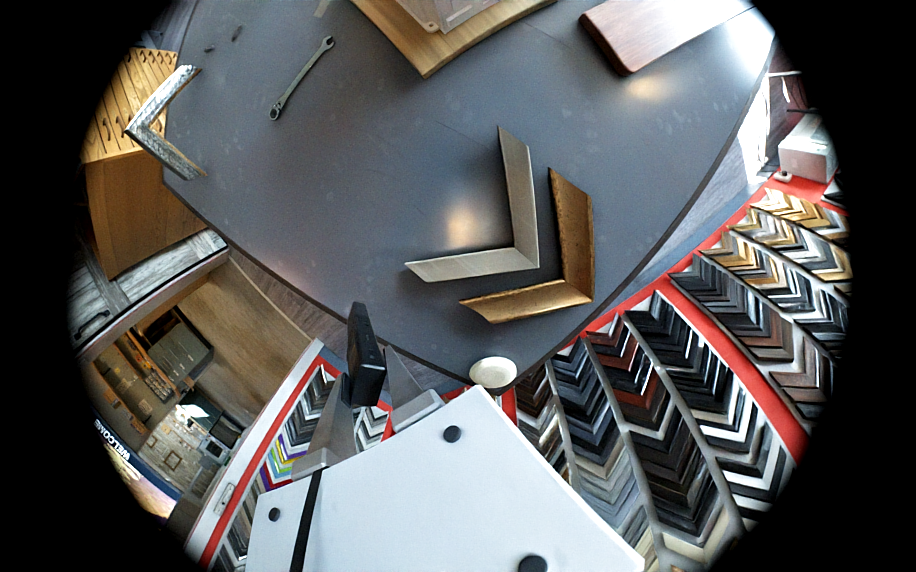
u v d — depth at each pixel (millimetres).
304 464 70
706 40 130
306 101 240
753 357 439
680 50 153
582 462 698
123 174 343
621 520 414
